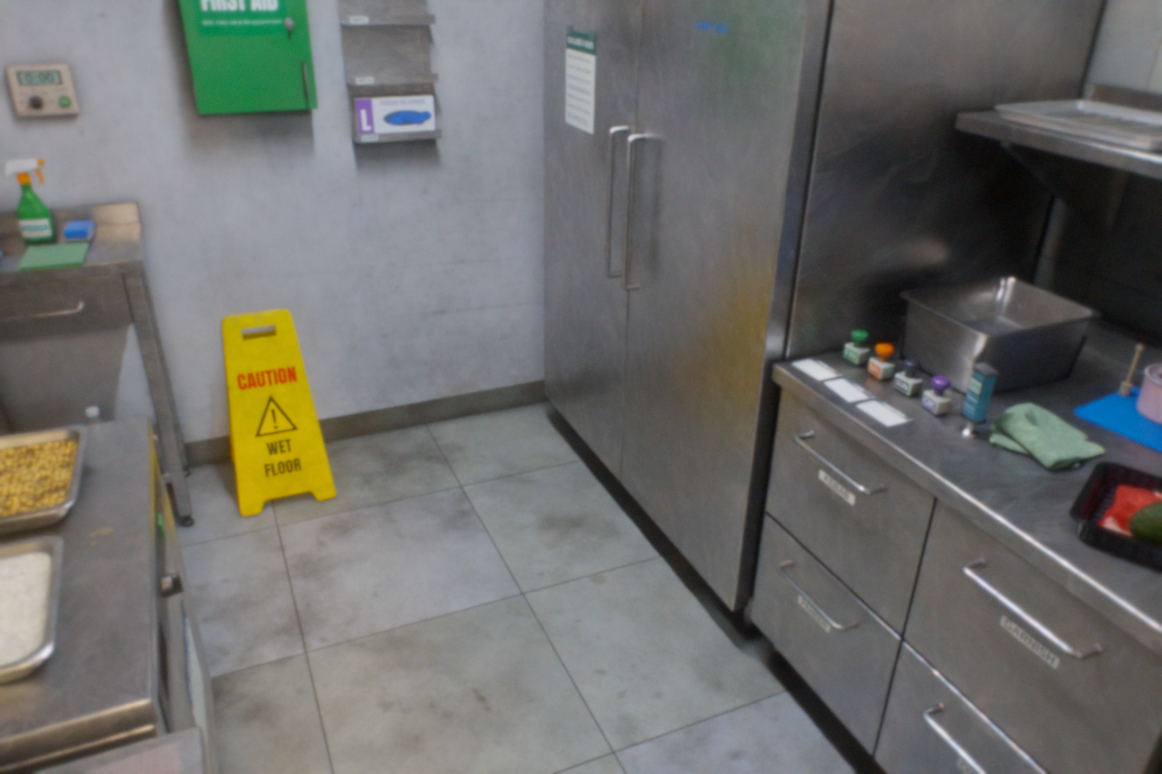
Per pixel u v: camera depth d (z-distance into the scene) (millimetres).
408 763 1984
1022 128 1663
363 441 3245
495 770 1972
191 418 2989
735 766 1994
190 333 2867
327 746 2024
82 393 2810
